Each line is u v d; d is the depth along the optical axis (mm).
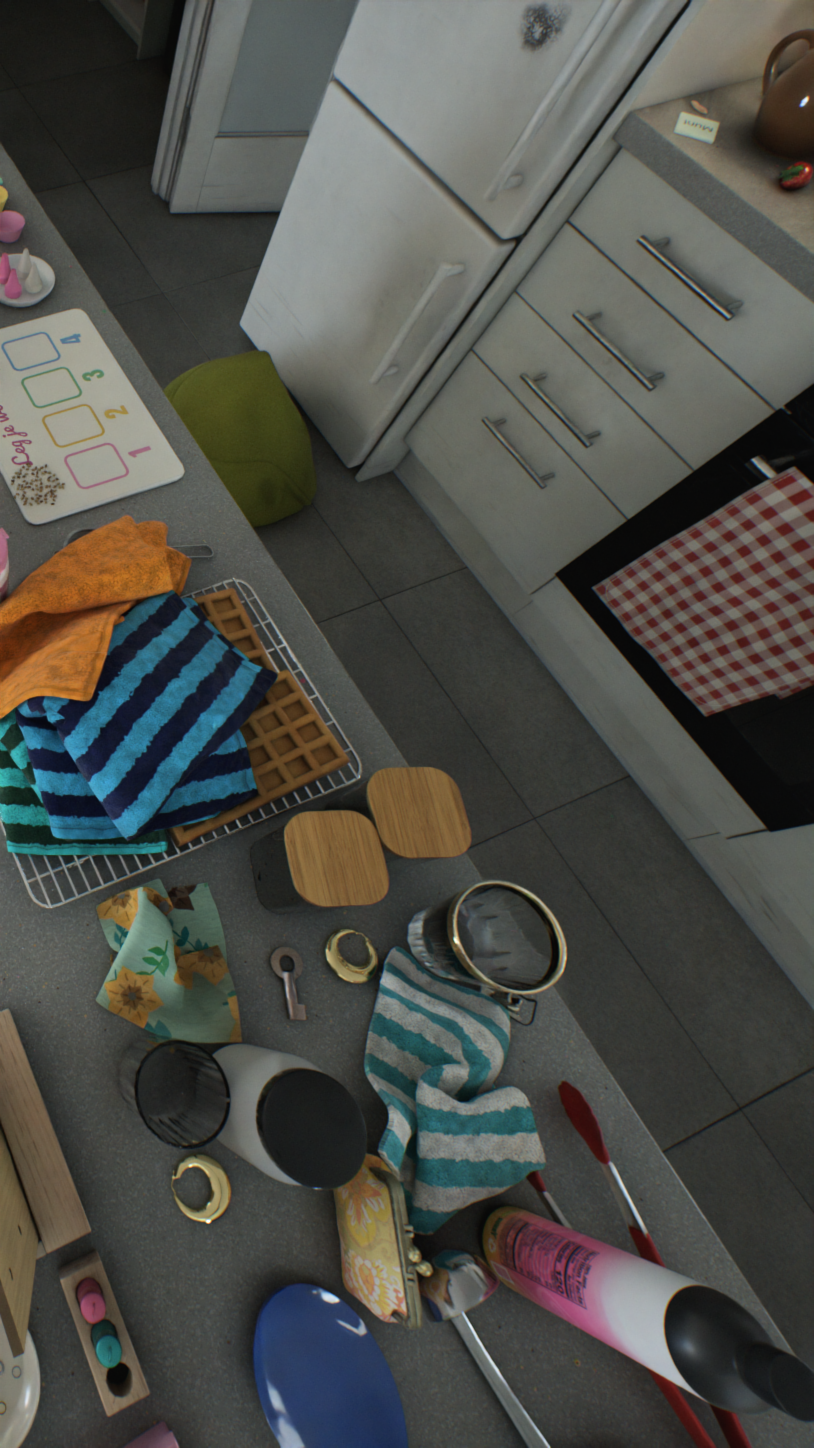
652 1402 503
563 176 1246
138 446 843
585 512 1458
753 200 1043
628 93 1119
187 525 803
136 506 814
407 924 632
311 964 618
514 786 1618
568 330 1369
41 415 862
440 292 1492
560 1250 470
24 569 778
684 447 1256
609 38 1086
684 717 1373
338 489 1953
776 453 1107
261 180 2317
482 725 1677
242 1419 498
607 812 1595
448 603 1810
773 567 1099
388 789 584
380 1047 586
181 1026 596
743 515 1113
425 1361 511
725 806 1399
